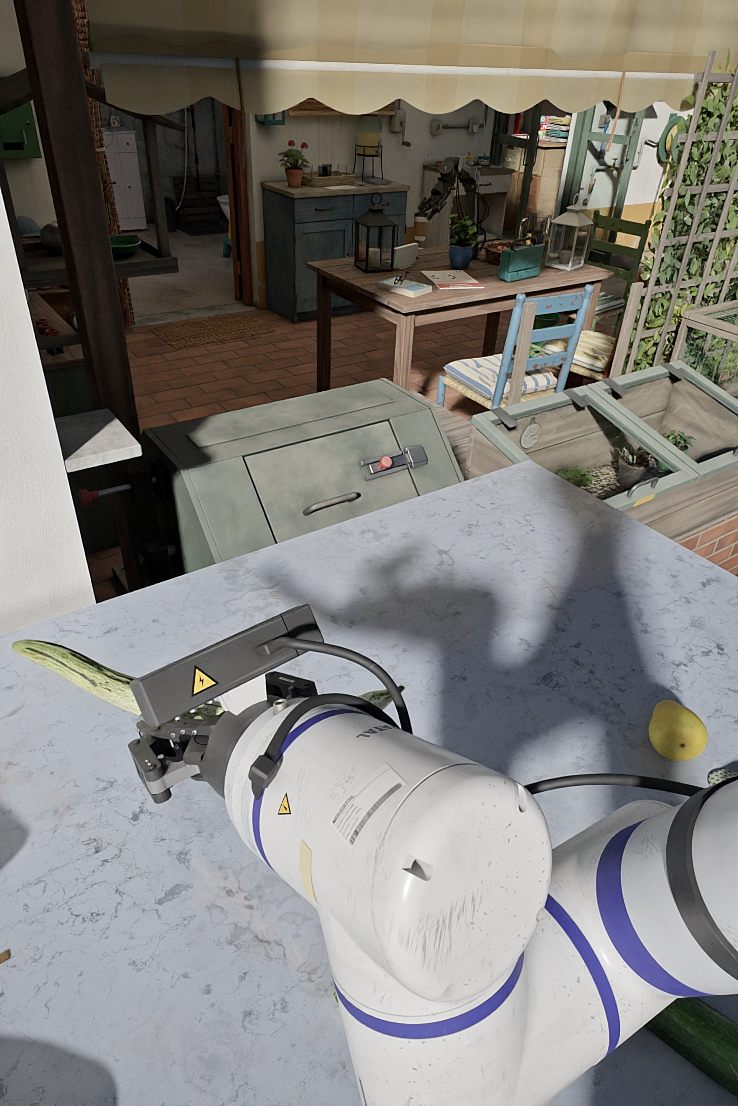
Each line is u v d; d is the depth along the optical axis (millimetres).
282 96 1576
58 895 729
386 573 1196
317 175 4997
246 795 394
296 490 1391
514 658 1041
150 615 1084
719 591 1194
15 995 653
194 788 838
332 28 1565
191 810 814
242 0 1439
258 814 382
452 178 3113
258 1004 654
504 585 1182
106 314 1538
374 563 1218
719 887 307
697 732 864
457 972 308
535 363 2851
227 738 453
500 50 1820
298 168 4662
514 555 1254
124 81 1399
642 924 356
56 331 2457
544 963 376
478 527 1324
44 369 2290
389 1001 329
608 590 1183
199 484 1310
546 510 1383
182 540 1427
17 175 4076
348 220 4869
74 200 1400
